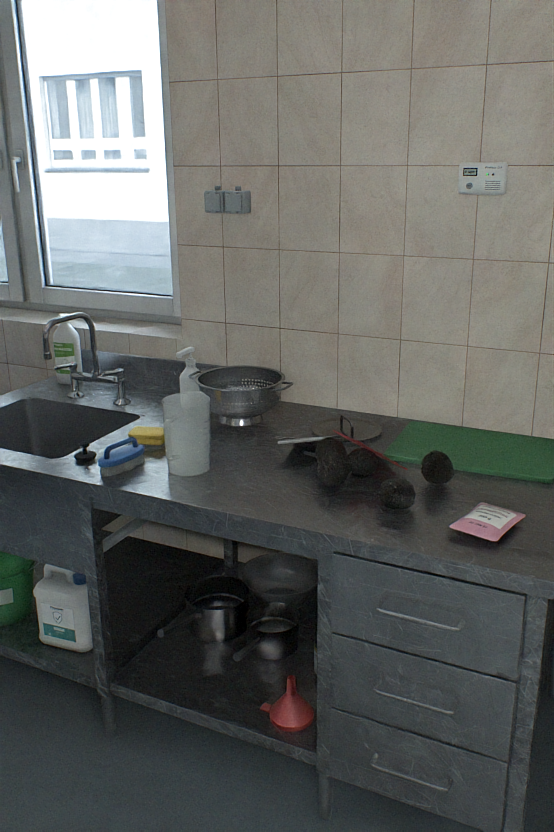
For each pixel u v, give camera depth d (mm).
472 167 2202
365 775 1899
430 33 2180
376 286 2466
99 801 2102
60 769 2212
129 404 2642
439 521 1791
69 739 2325
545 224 2192
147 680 2270
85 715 2423
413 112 2262
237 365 2580
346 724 1879
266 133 2480
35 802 2101
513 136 2163
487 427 2440
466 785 1775
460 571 1621
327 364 2623
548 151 2135
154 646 2426
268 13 2365
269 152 2494
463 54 2158
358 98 2320
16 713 2435
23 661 2413
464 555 1641
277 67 2402
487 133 2190
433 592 1666
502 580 1584
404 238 2382
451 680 1710
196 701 2182
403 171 2324
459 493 1934
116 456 2073
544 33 2057
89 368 2980
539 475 1997
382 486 1848
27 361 3232
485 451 2159
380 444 2260
